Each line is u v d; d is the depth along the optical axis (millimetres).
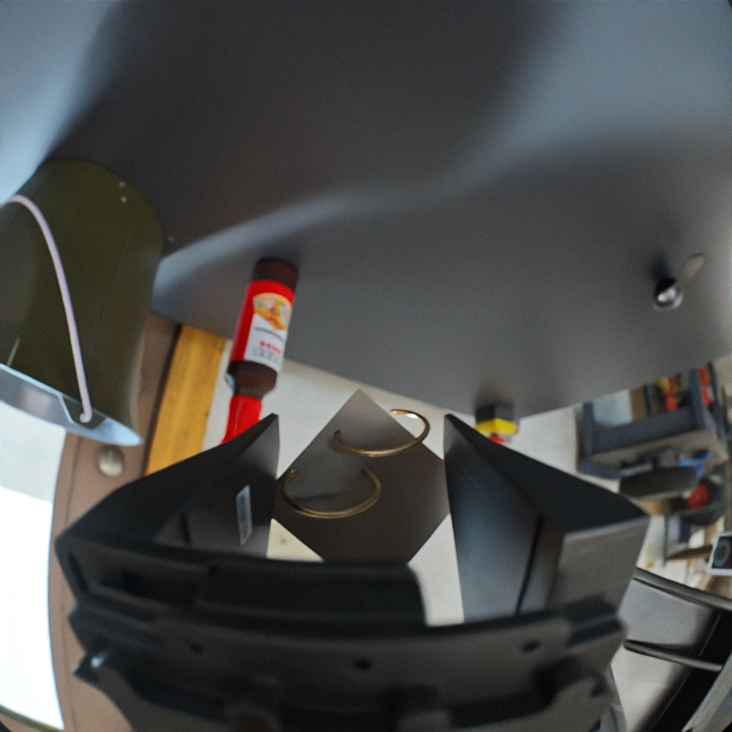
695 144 216
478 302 509
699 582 3078
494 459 87
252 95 259
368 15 192
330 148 311
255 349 413
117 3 152
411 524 124
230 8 182
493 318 540
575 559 54
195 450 715
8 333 209
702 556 1714
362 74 240
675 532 2450
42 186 268
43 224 231
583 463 1482
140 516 57
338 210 383
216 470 80
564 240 377
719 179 236
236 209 387
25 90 198
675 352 553
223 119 280
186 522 61
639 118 220
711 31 109
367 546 120
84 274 282
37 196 261
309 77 244
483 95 244
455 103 255
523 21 177
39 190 265
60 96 221
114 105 249
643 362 603
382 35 207
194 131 290
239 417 394
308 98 263
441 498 127
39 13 124
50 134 260
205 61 224
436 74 233
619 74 191
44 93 211
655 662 72
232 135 297
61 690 366
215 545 72
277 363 430
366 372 763
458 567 103
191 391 745
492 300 500
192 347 770
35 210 232
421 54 219
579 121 243
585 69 198
